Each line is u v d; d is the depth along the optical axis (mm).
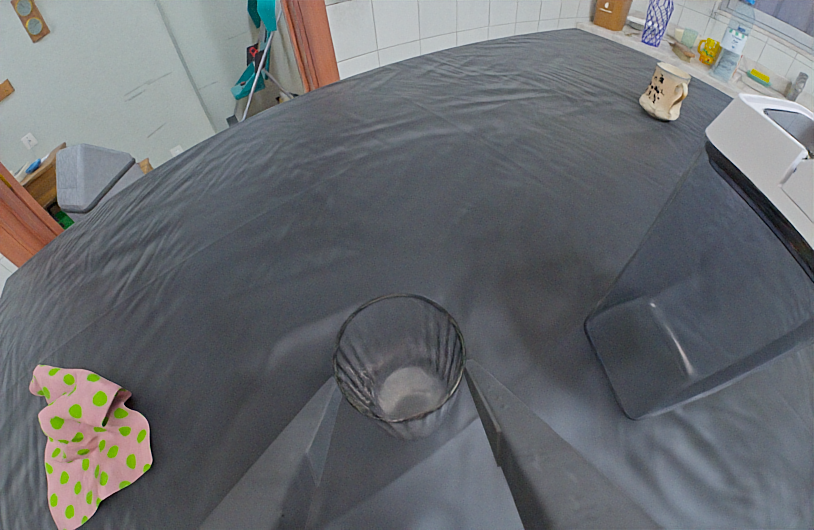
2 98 826
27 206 509
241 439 212
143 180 468
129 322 284
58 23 846
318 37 645
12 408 216
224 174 431
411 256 305
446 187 361
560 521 52
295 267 309
